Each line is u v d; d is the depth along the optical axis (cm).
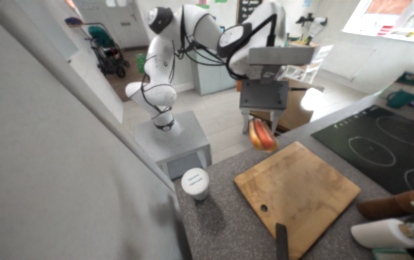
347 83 272.9
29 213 8.7
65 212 10.9
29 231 8.4
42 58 15.4
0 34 11.3
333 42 264.8
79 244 11.0
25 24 14.3
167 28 52.2
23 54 12.7
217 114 210.0
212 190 44.7
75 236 11.0
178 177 113.9
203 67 207.9
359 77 254.8
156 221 27.9
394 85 79.3
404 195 30.5
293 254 32.1
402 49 201.3
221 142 168.4
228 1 196.0
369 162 51.3
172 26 52.2
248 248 34.2
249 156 54.3
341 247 34.2
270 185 44.1
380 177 46.9
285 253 28.1
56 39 122.3
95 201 14.4
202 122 196.5
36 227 8.8
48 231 9.3
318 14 276.7
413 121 68.1
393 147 56.3
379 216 35.2
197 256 33.2
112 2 430.6
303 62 18.6
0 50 10.8
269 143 21.4
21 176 9.0
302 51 18.1
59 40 126.0
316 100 162.5
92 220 13.1
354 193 42.1
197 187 32.7
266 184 44.4
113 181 18.8
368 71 241.3
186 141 82.7
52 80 15.0
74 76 19.4
